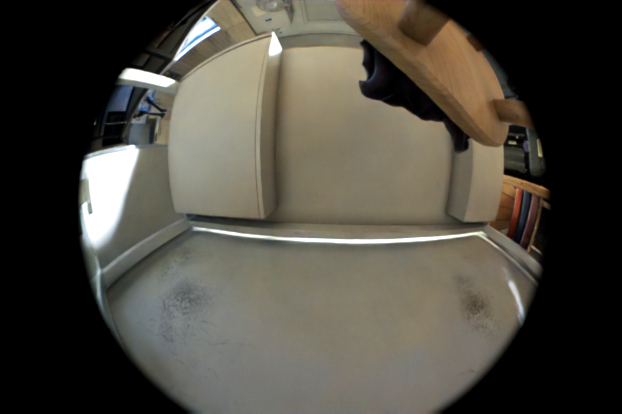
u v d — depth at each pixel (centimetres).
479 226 30.5
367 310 19.2
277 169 35.8
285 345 13.3
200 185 28.6
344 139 32.0
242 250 36.9
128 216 14.0
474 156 18.8
